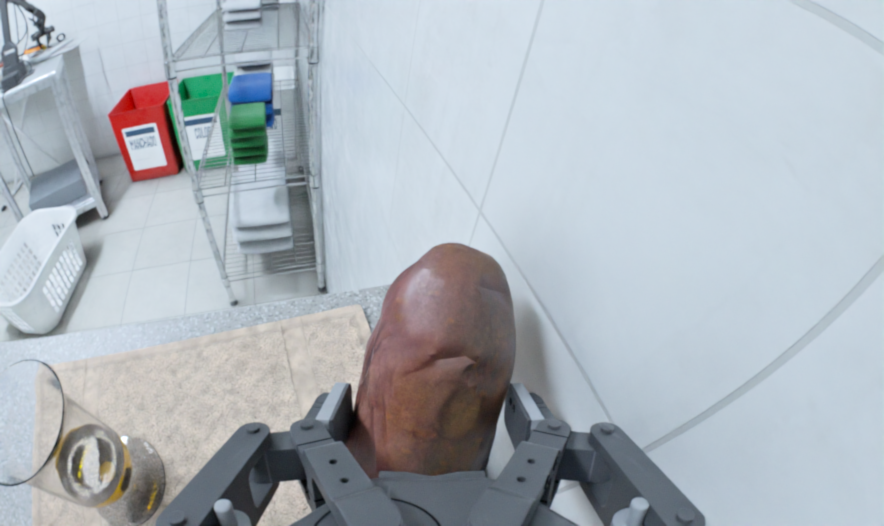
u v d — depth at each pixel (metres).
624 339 0.121
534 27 0.136
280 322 0.292
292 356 0.273
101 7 1.258
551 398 0.167
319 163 1.092
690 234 0.091
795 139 0.055
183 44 0.789
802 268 0.059
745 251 0.074
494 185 0.192
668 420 0.102
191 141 1.740
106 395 0.211
